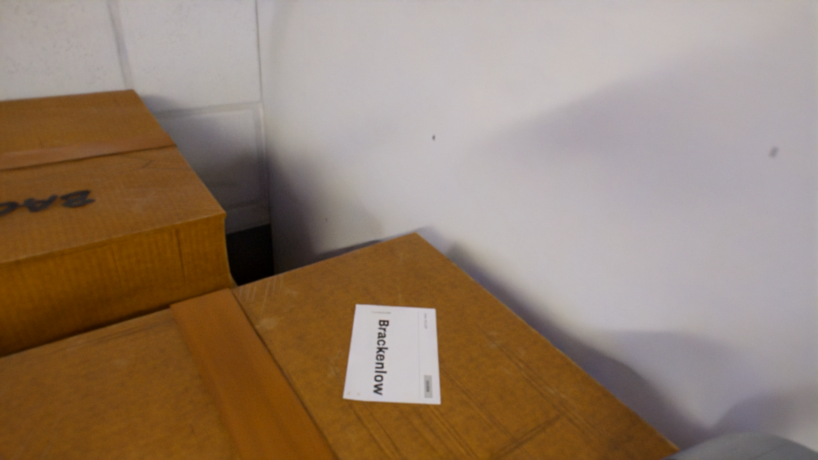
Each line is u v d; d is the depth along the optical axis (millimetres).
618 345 475
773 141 333
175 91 969
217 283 613
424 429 360
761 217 350
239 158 1107
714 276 386
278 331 428
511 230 555
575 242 487
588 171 456
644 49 388
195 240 570
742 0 328
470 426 365
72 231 515
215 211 572
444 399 383
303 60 873
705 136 367
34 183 589
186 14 919
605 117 429
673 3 363
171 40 924
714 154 365
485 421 370
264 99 1069
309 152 946
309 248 1064
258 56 1028
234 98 1040
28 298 495
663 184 401
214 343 408
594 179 452
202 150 1052
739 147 350
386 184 747
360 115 760
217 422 350
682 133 380
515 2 476
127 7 863
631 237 436
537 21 461
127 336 407
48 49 828
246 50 1009
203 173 1077
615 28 403
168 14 902
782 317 354
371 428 357
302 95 910
